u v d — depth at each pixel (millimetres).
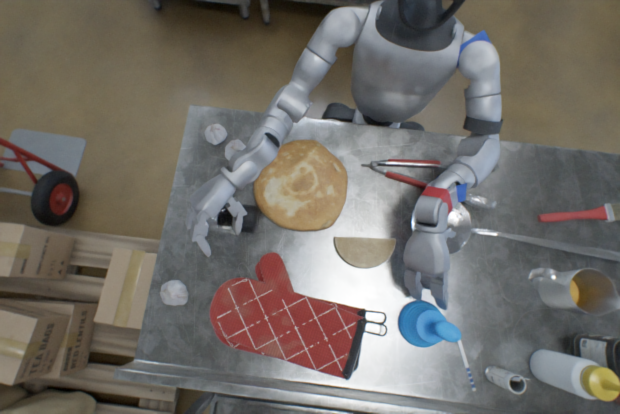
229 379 744
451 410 718
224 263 850
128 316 1323
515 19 2042
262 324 775
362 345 811
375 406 710
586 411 783
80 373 1472
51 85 1926
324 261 853
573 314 829
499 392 791
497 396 789
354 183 897
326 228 839
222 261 851
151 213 1772
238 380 744
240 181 716
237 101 1913
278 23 2024
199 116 935
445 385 793
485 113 736
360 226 872
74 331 1381
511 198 891
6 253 1282
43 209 1553
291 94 773
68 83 1930
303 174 851
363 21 729
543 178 903
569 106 1920
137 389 1460
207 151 913
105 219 1764
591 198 892
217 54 1976
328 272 847
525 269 852
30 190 1794
